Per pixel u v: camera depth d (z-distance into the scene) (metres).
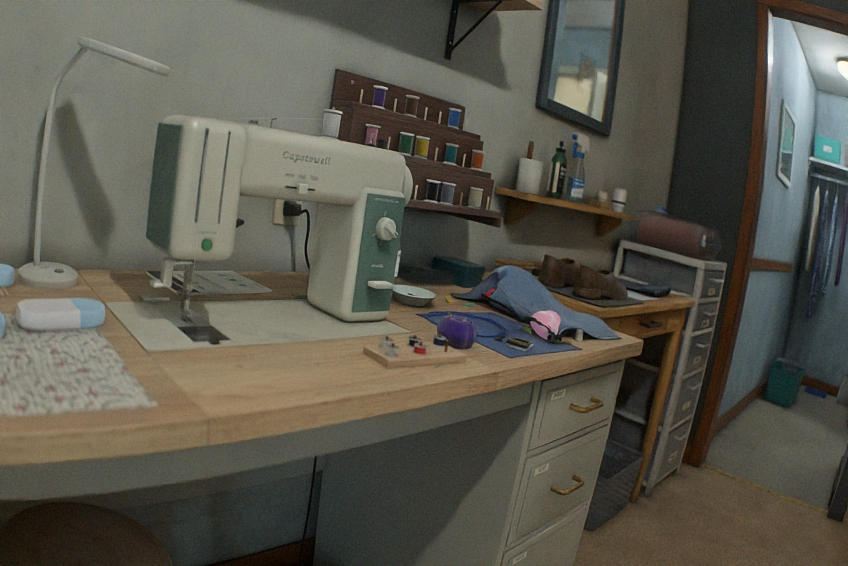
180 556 1.286
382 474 1.357
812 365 4.503
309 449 0.735
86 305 0.748
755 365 3.691
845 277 4.260
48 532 0.723
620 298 1.741
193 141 0.769
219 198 0.813
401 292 1.302
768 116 2.468
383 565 1.355
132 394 0.586
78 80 0.939
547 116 1.944
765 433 3.220
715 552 1.875
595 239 2.332
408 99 1.427
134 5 0.980
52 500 0.989
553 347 1.120
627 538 1.966
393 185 1.042
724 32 2.528
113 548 0.756
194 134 0.768
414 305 1.249
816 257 4.500
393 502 1.331
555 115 1.976
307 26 1.261
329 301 1.045
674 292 2.255
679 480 2.486
